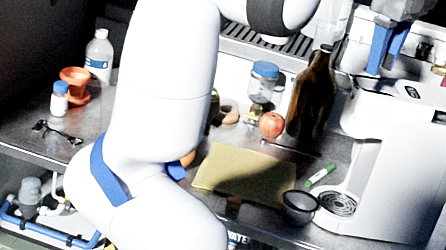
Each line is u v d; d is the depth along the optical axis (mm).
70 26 1942
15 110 1703
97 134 1680
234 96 2001
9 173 1747
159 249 792
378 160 1420
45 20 1763
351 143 1912
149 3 718
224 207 1515
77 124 1703
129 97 754
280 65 1939
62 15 1855
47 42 1835
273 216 1522
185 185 1561
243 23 762
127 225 818
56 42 1894
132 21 741
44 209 1740
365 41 2198
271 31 737
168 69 725
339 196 1588
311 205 1519
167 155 778
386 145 1403
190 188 1554
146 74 732
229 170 1646
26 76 1796
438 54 2168
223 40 1956
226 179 1608
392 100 1367
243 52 1954
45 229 1712
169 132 761
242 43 1944
